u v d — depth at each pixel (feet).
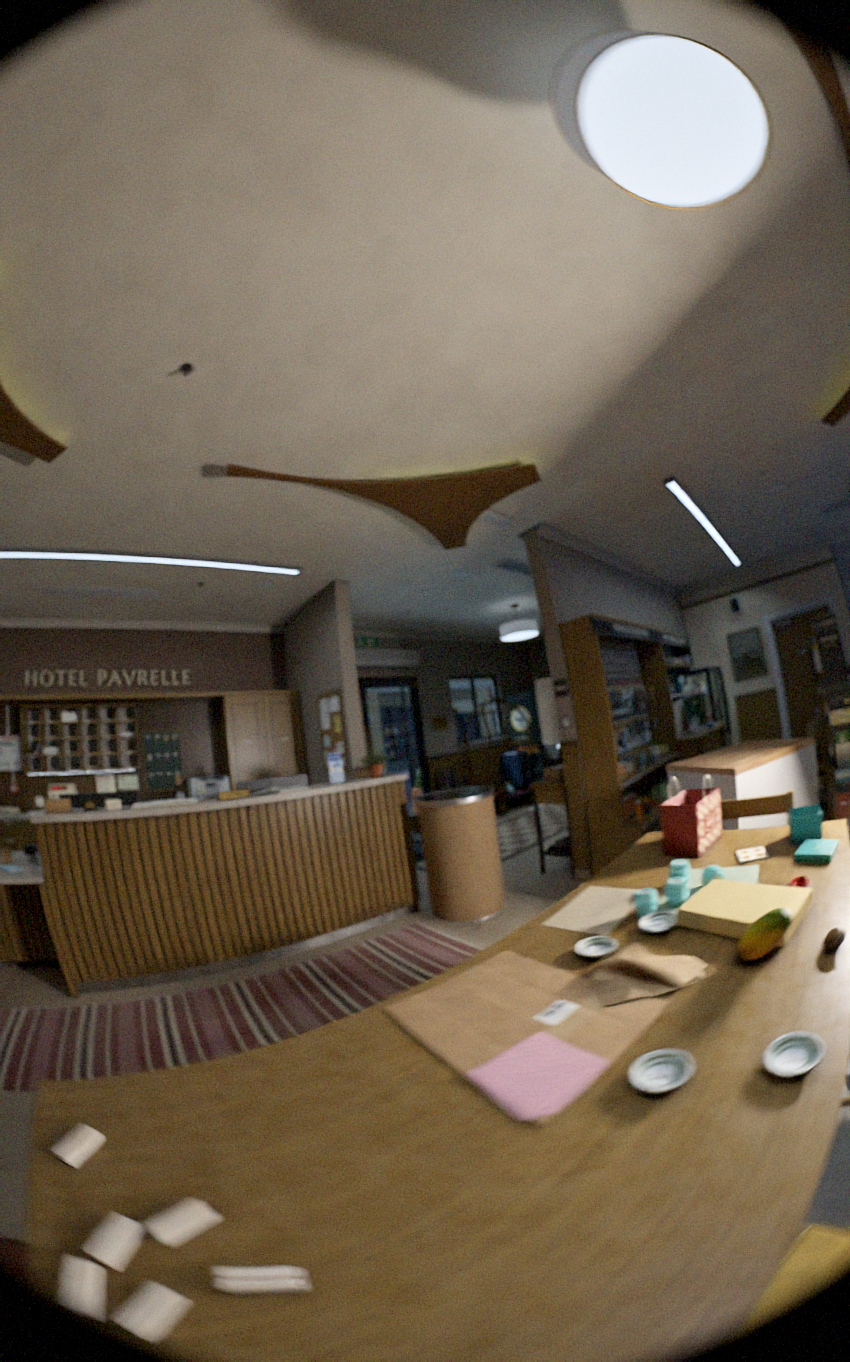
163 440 5.449
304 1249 0.418
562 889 9.291
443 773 19.550
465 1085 1.481
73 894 4.950
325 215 2.586
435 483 7.905
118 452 5.310
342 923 8.043
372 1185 0.813
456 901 8.466
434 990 2.511
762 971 1.621
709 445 7.086
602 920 3.138
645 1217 0.408
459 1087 1.470
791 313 3.163
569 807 10.005
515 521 10.528
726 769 5.677
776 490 8.713
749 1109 0.710
